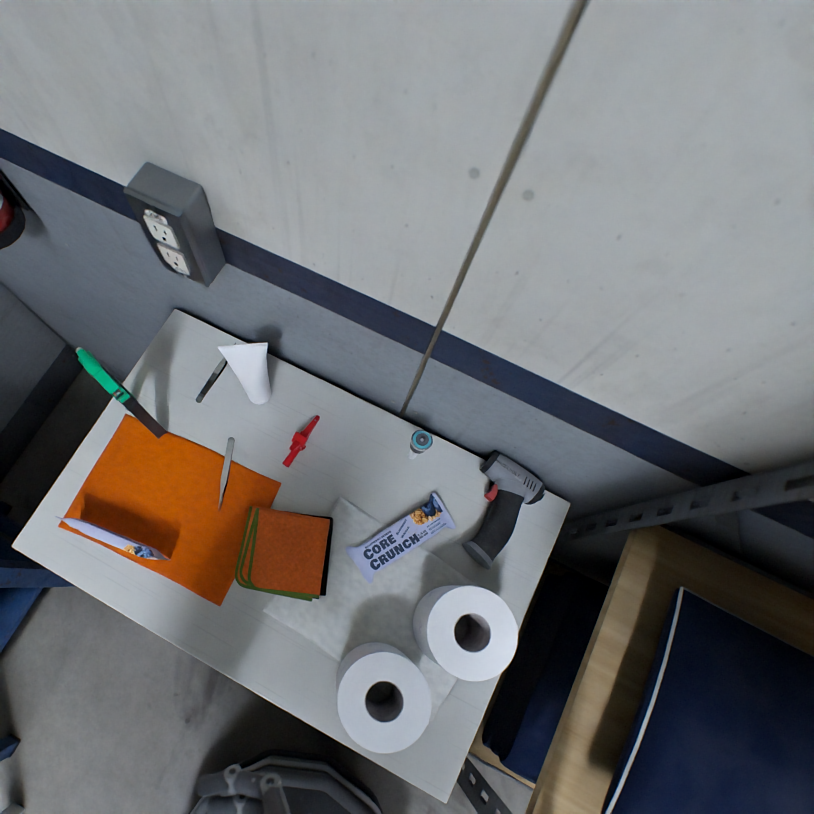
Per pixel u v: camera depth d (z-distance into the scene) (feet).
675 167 0.808
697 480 1.601
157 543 2.168
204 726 4.524
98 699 4.587
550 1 0.698
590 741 1.690
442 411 2.105
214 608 2.097
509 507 2.088
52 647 4.710
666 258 0.958
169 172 1.499
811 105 0.660
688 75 0.696
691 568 1.844
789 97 0.664
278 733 4.507
